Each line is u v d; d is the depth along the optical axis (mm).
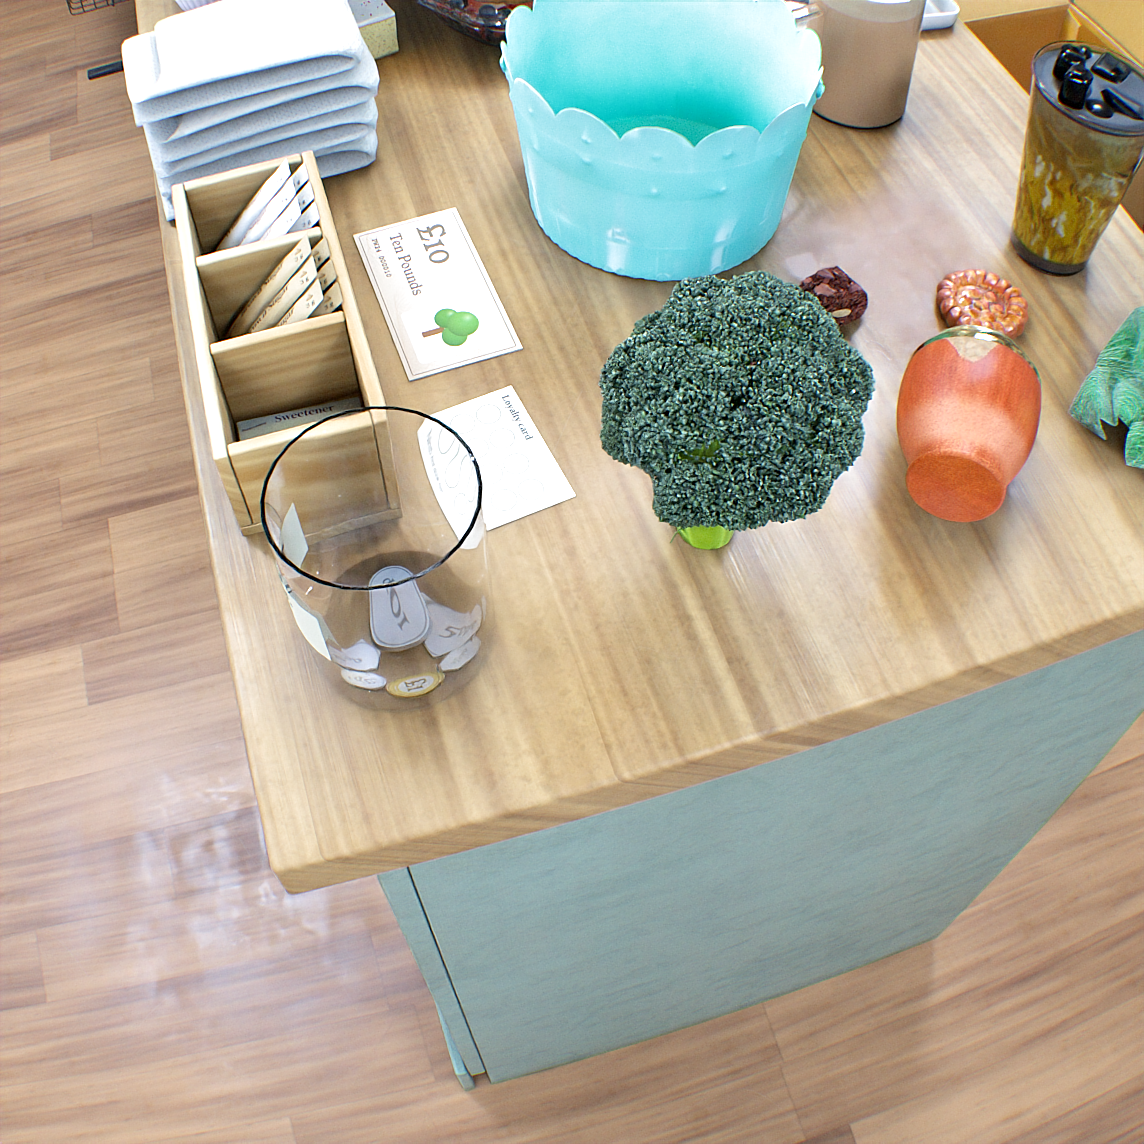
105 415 1934
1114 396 676
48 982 1428
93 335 2035
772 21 752
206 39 760
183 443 1893
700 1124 1303
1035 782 933
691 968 1093
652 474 551
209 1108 1337
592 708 612
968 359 622
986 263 770
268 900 1486
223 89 756
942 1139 1263
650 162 684
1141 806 1474
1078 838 1460
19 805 1566
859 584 642
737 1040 1358
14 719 1639
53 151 2333
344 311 673
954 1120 1274
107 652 1693
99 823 1550
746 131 667
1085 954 1372
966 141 840
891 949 1366
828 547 656
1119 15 1893
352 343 661
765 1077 1329
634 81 837
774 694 610
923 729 727
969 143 839
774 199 743
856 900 1068
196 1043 1383
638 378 560
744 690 612
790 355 532
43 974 1434
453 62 911
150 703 1647
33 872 1512
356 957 1441
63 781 1585
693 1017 1328
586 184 720
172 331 2027
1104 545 646
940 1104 1288
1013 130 847
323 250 702
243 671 632
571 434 706
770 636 628
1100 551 644
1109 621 624
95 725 1631
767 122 805
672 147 671
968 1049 1323
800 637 627
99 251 2152
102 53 2521
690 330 556
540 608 645
